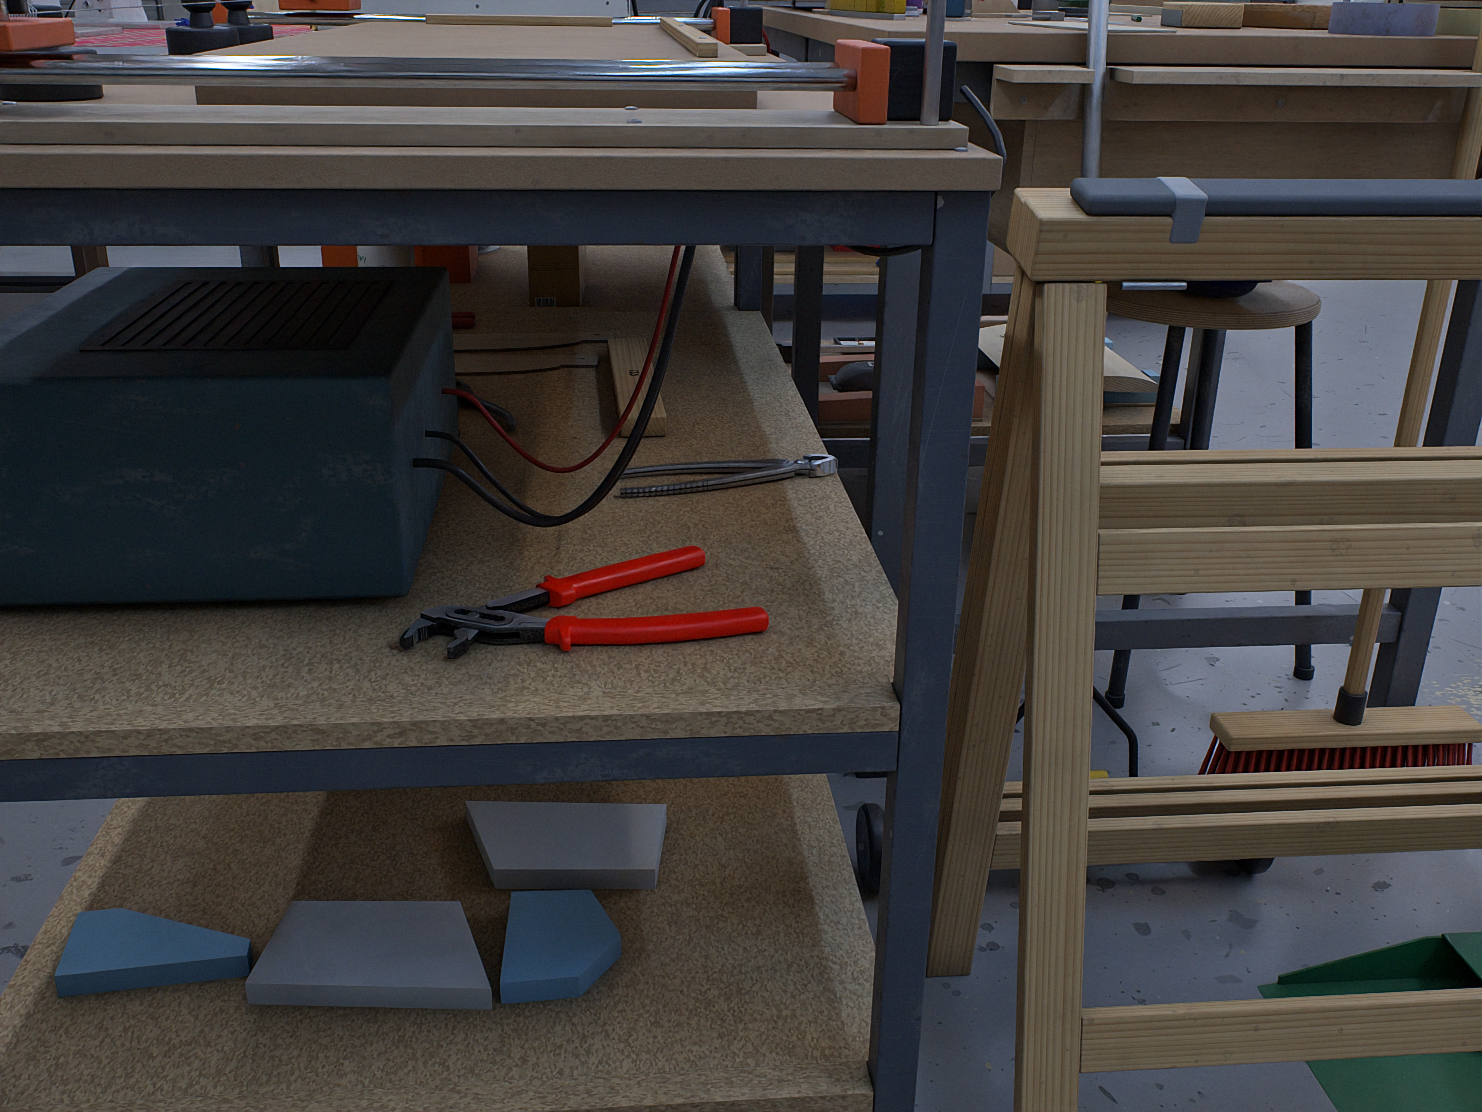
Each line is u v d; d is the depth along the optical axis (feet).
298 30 13.426
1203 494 3.469
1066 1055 3.337
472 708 2.773
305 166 2.277
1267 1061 3.397
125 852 4.032
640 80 2.409
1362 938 4.583
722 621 3.067
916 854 2.957
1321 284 14.787
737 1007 3.462
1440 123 4.795
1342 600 7.124
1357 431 9.865
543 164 2.309
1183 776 4.331
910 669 2.781
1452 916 4.700
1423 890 4.833
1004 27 4.777
